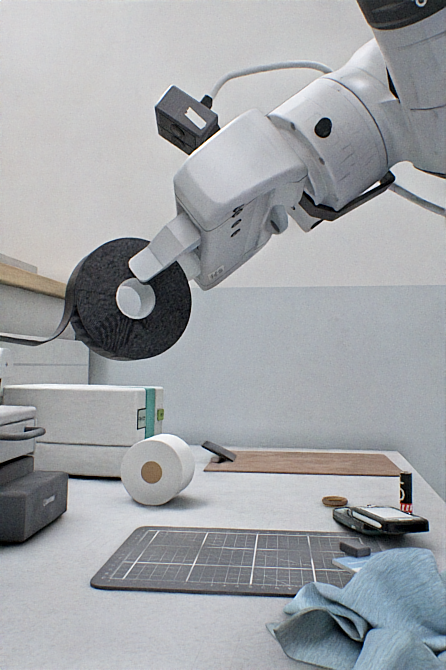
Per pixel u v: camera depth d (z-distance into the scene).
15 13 1.436
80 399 0.913
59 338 1.285
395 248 1.269
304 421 1.279
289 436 1.282
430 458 1.235
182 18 1.370
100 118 1.388
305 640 0.365
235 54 1.347
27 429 0.665
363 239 1.281
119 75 1.386
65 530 0.628
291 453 1.170
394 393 1.253
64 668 0.343
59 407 0.919
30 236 1.398
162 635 0.385
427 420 1.240
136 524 0.654
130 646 0.370
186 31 1.367
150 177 1.361
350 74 0.429
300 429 1.279
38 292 1.187
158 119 0.448
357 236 1.283
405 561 0.376
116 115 1.382
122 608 0.428
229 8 1.355
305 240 1.299
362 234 1.281
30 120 1.414
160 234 0.397
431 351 1.247
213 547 0.564
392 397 1.254
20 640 0.377
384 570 0.375
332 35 1.315
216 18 1.358
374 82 0.423
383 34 0.358
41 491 0.612
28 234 1.399
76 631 0.390
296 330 1.292
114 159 1.377
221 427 1.305
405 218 1.270
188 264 0.472
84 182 1.385
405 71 0.362
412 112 0.385
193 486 0.862
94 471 0.901
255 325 1.306
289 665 0.348
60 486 0.666
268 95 1.330
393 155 0.436
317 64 0.480
